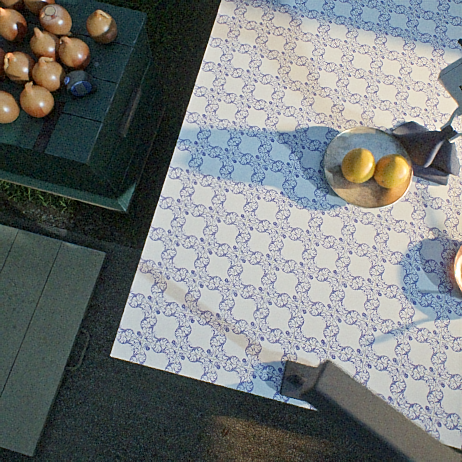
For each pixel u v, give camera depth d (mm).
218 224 785
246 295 747
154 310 738
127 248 1529
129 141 1319
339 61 893
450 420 692
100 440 1346
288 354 719
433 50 904
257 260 766
